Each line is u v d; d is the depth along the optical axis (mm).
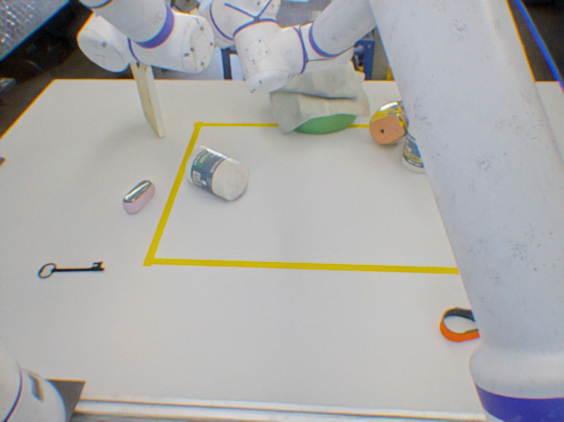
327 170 1221
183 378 803
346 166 1232
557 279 404
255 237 1049
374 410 722
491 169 414
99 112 1476
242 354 834
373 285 939
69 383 763
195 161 1124
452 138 429
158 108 1300
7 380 604
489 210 419
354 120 1383
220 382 796
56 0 3005
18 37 2636
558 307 403
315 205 1122
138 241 1050
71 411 728
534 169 409
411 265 975
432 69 431
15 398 620
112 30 881
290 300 918
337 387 783
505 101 412
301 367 812
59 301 933
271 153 1285
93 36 873
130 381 802
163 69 1223
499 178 413
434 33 425
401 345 838
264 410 732
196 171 1121
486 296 437
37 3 2804
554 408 391
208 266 989
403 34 445
